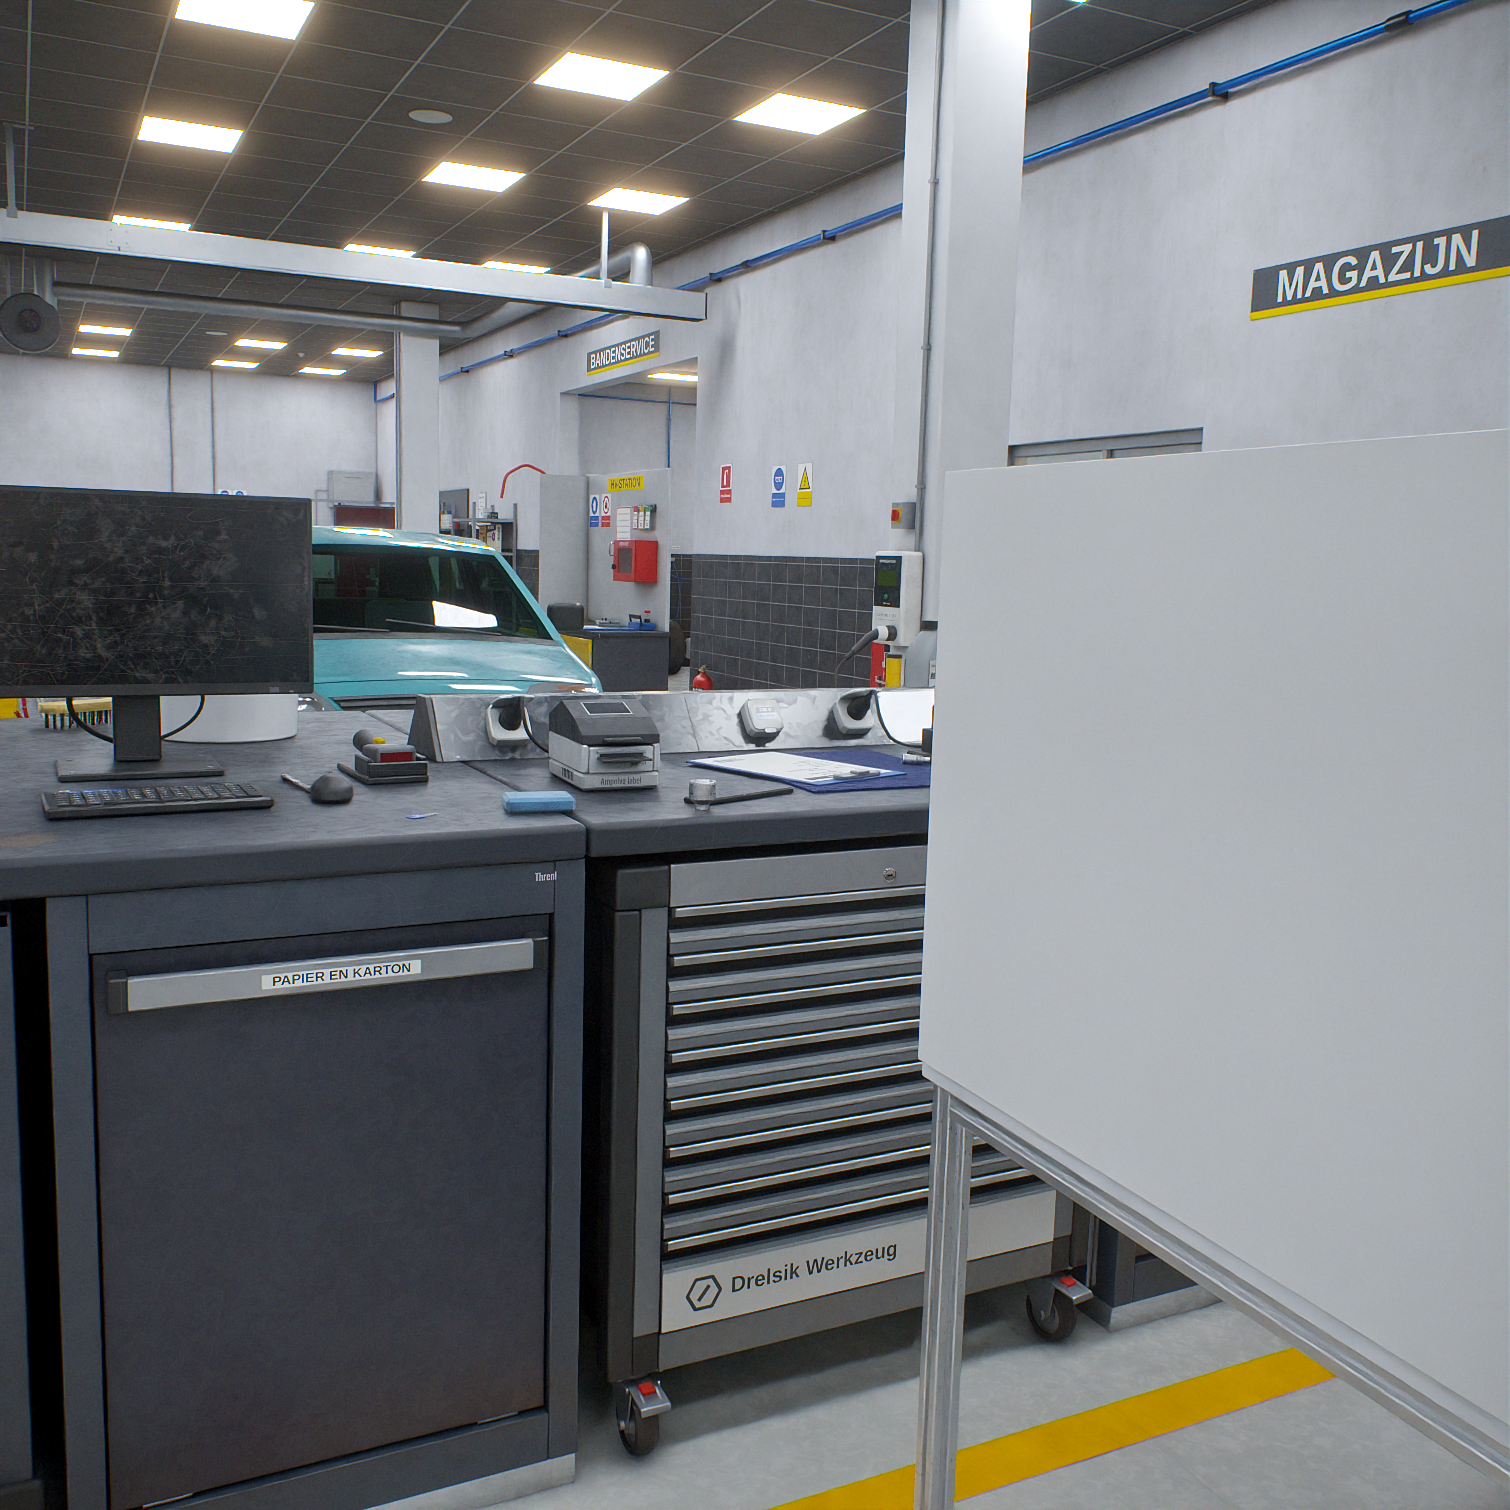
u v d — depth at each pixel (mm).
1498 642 973
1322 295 6186
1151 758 1294
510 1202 2045
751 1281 2247
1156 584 1281
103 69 7757
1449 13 5603
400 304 14798
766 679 10916
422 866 1899
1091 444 7668
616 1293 2142
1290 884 1148
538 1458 2106
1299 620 1131
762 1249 2249
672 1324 2192
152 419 20856
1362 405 6026
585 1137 2328
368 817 2001
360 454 22241
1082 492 1371
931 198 6215
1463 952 1005
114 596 2264
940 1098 1670
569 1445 2126
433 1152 1983
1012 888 1495
